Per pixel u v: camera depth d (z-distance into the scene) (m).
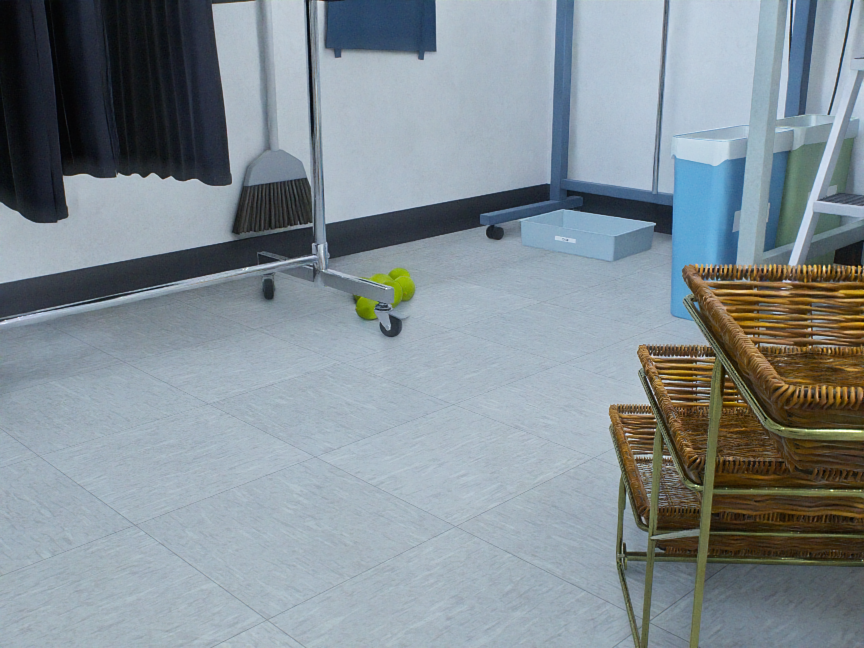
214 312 2.332
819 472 0.623
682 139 2.146
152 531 1.347
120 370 1.955
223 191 2.547
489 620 1.147
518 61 3.220
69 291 2.304
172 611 1.167
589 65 3.220
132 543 1.317
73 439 1.639
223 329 2.206
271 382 1.889
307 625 1.139
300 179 2.654
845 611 1.162
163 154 1.881
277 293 2.488
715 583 1.220
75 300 2.319
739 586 1.213
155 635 1.122
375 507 1.410
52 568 1.258
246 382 1.889
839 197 2.143
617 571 1.247
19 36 1.470
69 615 1.159
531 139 3.348
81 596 1.197
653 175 2.920
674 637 1.115
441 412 1.744
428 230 3.086
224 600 1.188
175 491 1.459
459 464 1.543
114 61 1.941
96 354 2.047
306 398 1.810
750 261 2.137
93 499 1.436
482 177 3.219
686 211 2.189
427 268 2.725
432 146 3.032
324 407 1.768
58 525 1.364
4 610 1.170
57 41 1.604
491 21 3.094
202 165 1.770
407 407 1.767
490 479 1.493
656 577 1.233
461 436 1.645
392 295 2.119
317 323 2.246
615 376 1.913
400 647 1.099
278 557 1.281
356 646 1.101
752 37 2.802
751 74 2.828
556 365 1.974
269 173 2.577
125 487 1.472
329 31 2.643
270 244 2.676
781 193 2.324
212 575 1.241
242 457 1.570
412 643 1.106
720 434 1.043
